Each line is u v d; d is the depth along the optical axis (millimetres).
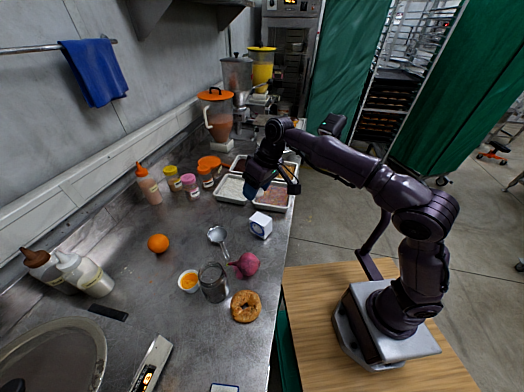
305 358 635
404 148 2447
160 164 997
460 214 2151
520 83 1690
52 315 436
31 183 534
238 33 1710
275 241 756
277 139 393
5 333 522
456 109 1875
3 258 473
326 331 692
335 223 2020
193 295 603
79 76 564
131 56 758
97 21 623
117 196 784
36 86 511
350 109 2232
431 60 2009
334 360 633
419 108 2203
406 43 4000
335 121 593
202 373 470
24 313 553
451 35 1824
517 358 1224
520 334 1320
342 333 649
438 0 2067
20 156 504
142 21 741
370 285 639
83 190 626
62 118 577
